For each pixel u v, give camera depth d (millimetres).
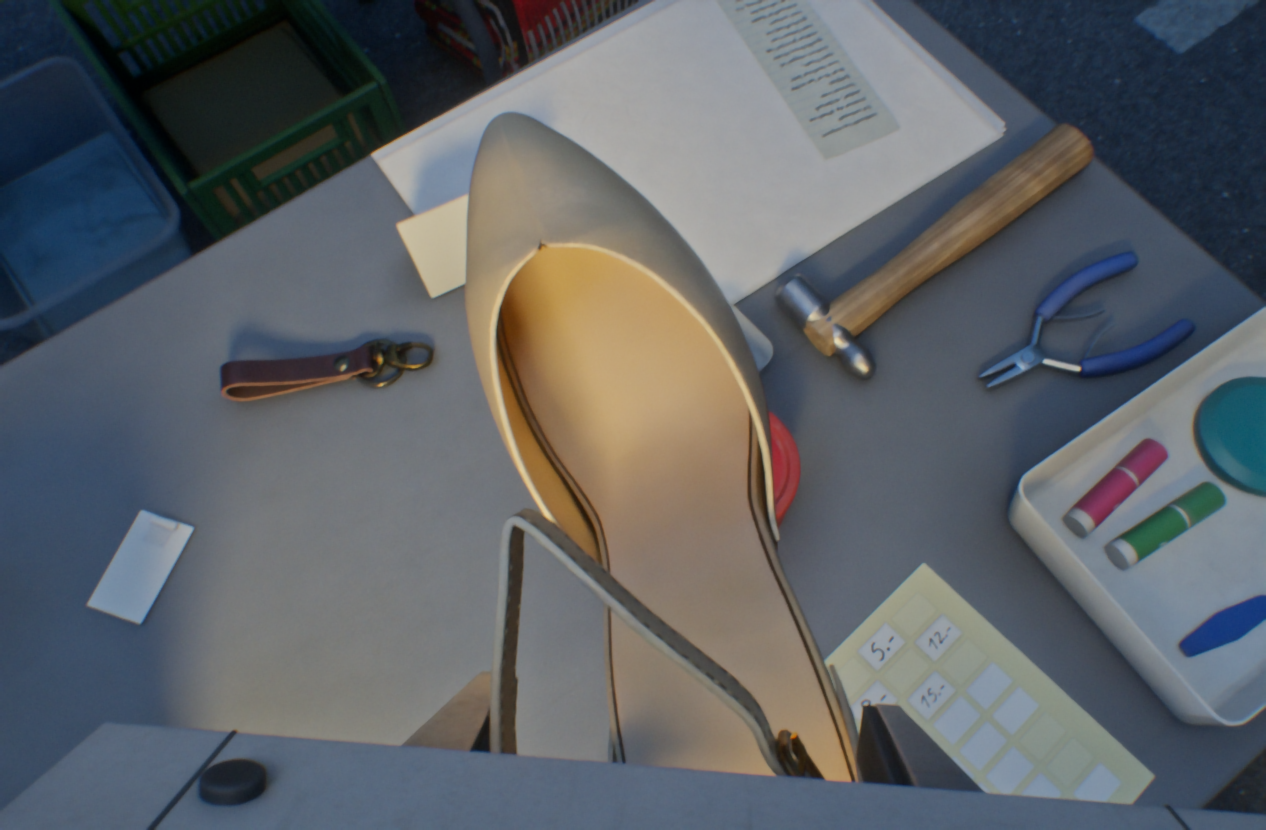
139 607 550
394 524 568
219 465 585
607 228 253
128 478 583
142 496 578
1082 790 504
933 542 557
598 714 524
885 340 608
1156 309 612
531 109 680
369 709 528
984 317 613
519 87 688
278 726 525
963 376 597
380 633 543
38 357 616
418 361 609
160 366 611
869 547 557
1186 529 542
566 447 297
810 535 560
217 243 647
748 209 644
